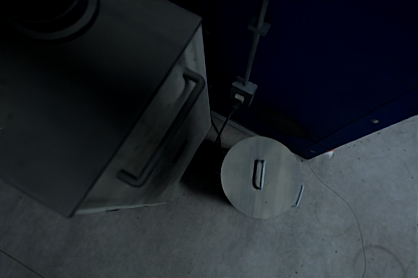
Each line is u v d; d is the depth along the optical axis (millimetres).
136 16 508
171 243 1225
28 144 445
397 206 1258
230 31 685
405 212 1251
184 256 1210
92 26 503
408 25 438
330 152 1325
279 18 558
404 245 1215
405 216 1246
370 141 1338
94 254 1219
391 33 464
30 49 491
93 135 448
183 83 591
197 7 662
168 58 485
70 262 1213
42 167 435
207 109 969
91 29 501
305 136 1055
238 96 900
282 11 538
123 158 494
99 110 459
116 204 584
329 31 523
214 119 1380
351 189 1279
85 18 491
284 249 1213
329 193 1274
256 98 968
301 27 549
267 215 842
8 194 1295
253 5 564
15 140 447
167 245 1223
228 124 1372
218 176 1301
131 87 470
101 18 507
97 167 433
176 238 1230
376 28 469
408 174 1295
